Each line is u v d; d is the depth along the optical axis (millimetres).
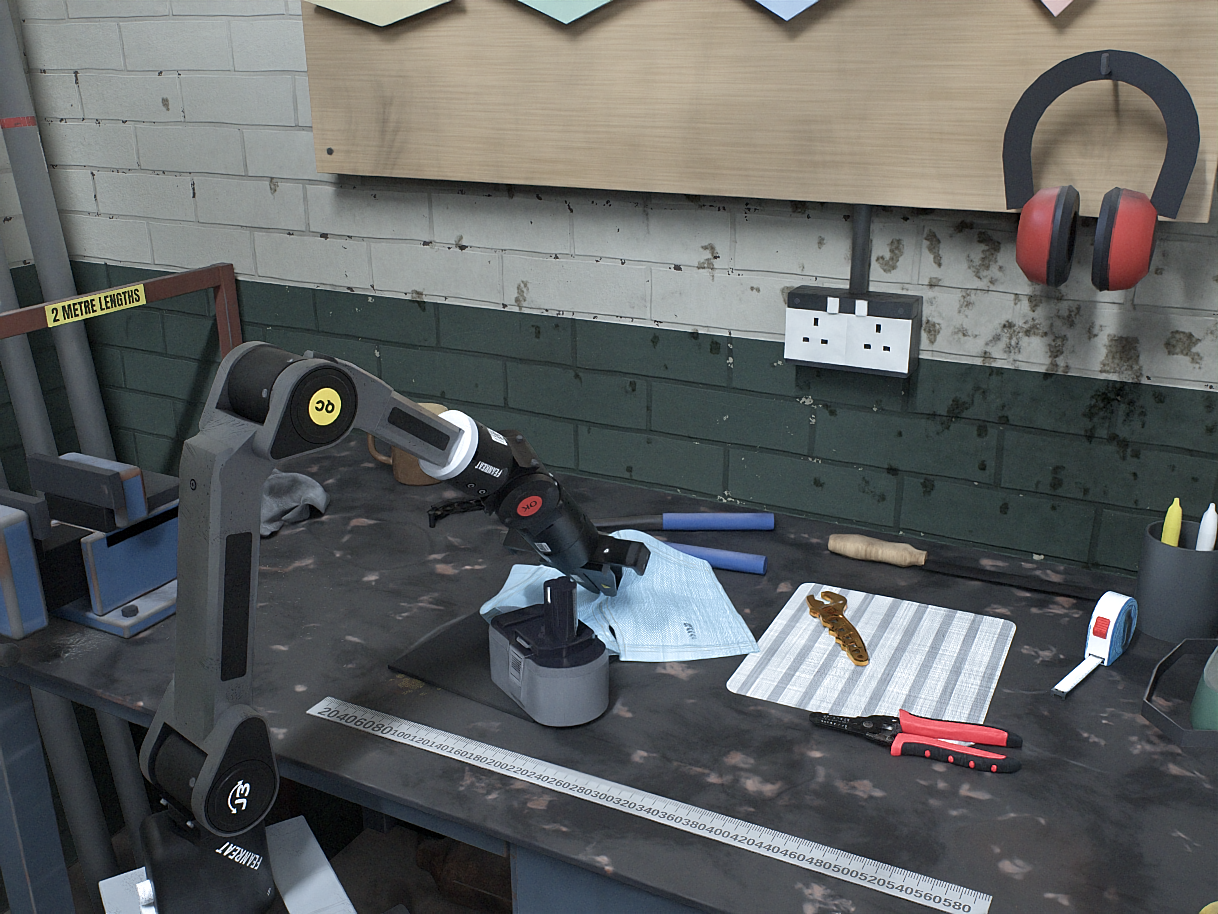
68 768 1892
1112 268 1097
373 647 1190
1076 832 906
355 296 1743
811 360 1382
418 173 1540
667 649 1165
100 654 1183
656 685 1115
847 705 1074
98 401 1953
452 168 1512
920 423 1391
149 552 1260
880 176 1258
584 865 883
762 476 1513
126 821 2053
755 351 1463
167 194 1862
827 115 1264
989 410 1347
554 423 1643
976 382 1345
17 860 1356
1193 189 1122
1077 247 1249
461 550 1409
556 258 1559
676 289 1489
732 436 1516
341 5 1488
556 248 1554
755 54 1281
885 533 1442
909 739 1003
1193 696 1087
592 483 1611
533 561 1377
